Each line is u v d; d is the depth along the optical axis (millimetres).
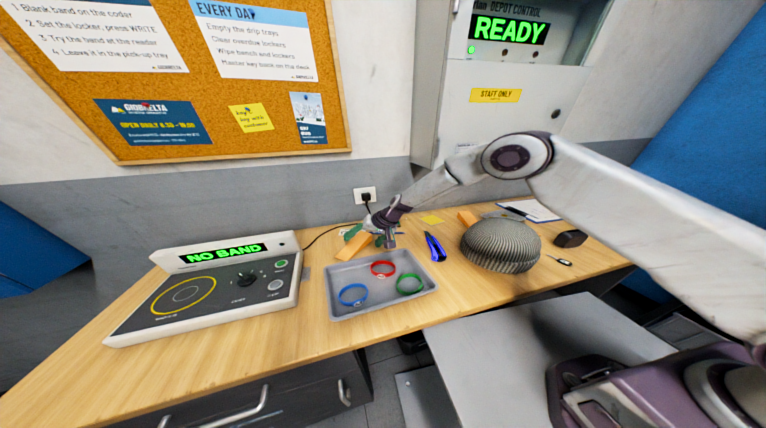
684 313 912
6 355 723
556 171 189
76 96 383
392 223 458
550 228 688
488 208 867
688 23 668
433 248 584
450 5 355
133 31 355
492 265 485
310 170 617
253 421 486
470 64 411
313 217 727
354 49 469
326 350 334
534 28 476
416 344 844
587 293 519
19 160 427
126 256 622
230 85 435
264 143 521
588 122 817
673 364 222
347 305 407
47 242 513
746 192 810
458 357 387
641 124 916
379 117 578
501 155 209
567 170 183
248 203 626
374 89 531
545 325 442
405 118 600
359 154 629
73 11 326
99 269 623
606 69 689
